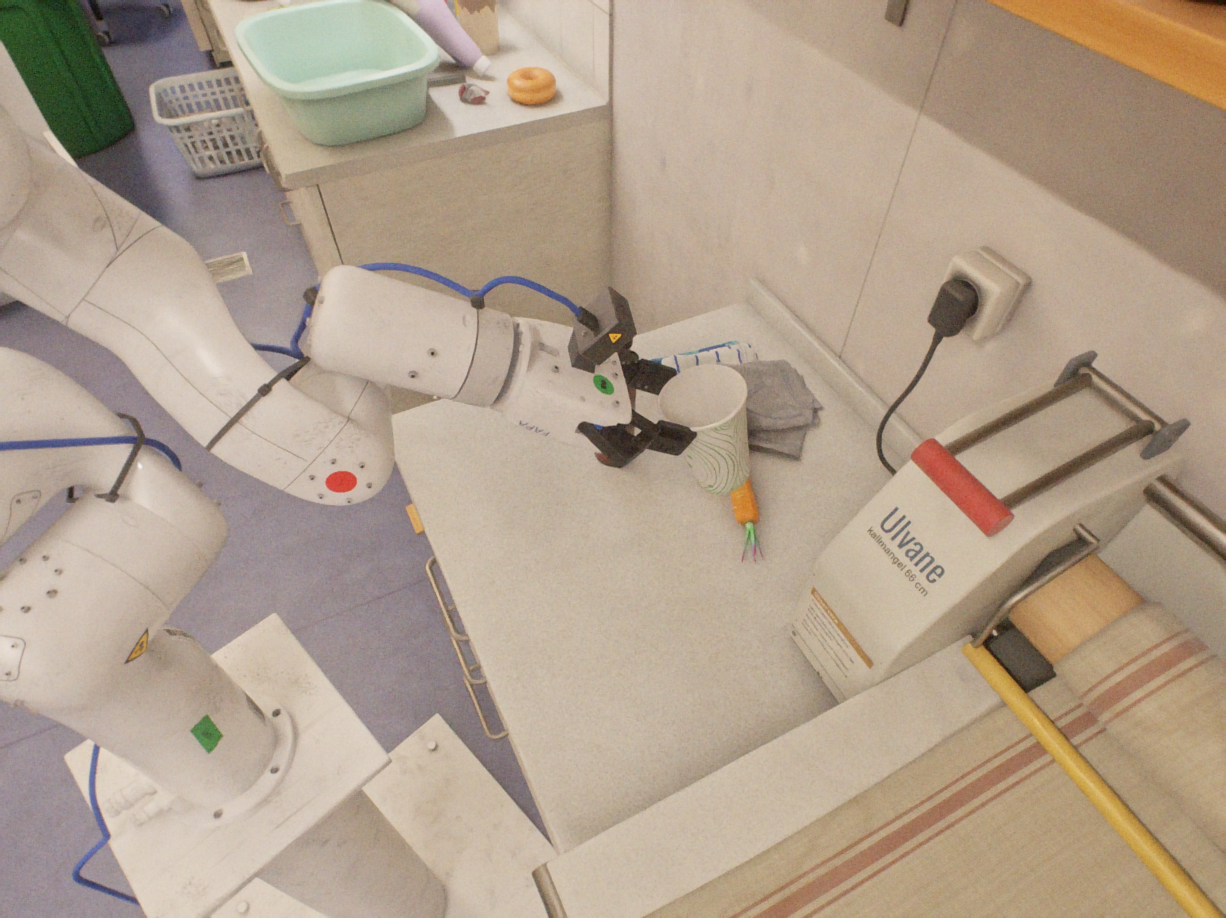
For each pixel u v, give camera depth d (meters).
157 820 0.661
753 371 1.040
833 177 0.930
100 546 0.476
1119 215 0.632
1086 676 0.586
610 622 0.820
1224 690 0.537
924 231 0.829
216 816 0.660
